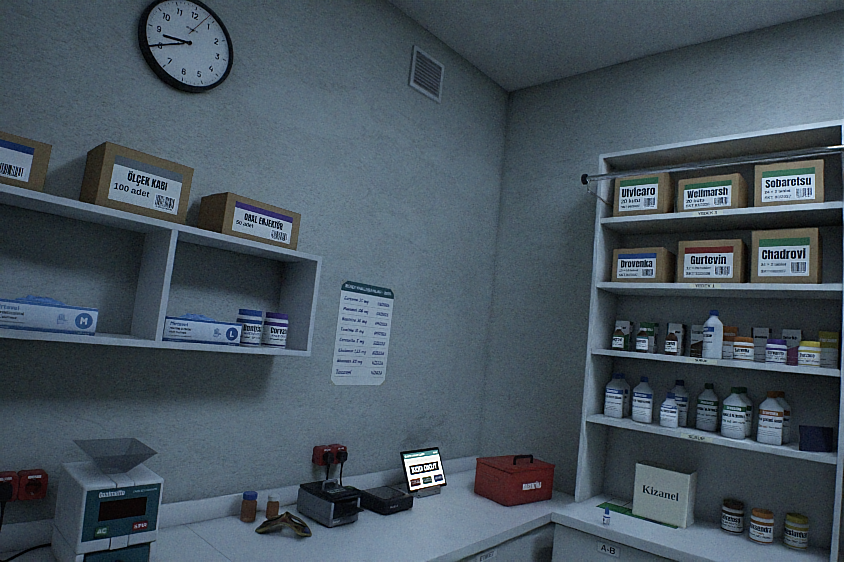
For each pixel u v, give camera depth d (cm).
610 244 230.5
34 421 130.3
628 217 213.4
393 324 230.0
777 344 177.1
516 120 293.3
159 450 154.7
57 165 134.2
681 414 204.6
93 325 126.0
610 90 257.0
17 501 126.9
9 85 125.3
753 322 198.7
